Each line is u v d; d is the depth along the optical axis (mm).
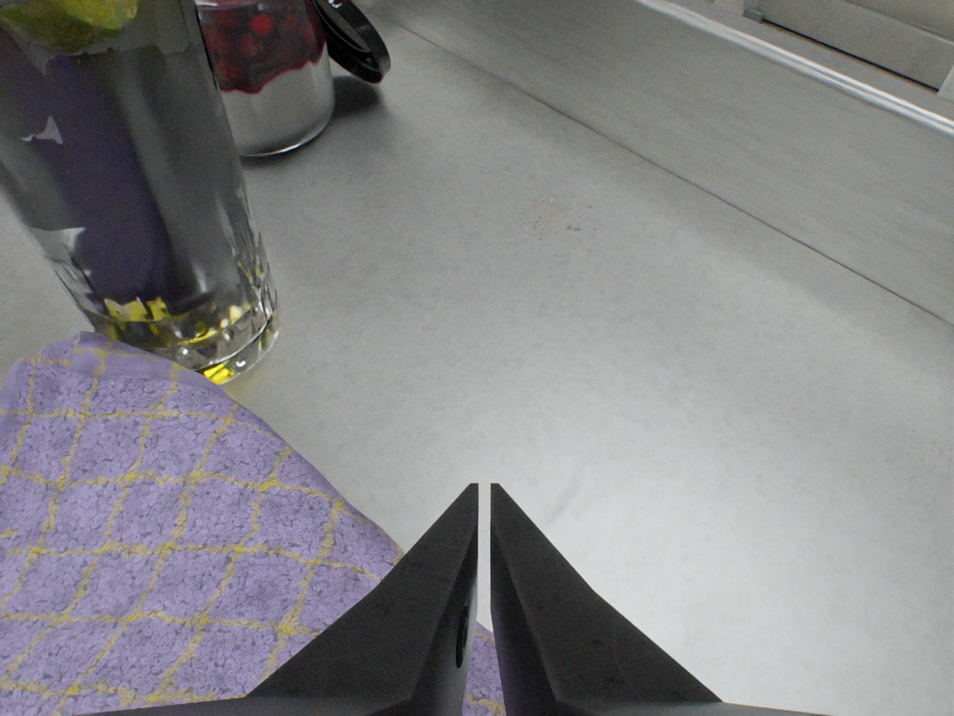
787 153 301
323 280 303
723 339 286
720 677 207
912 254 287
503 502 114
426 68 408
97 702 155
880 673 208
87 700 156
